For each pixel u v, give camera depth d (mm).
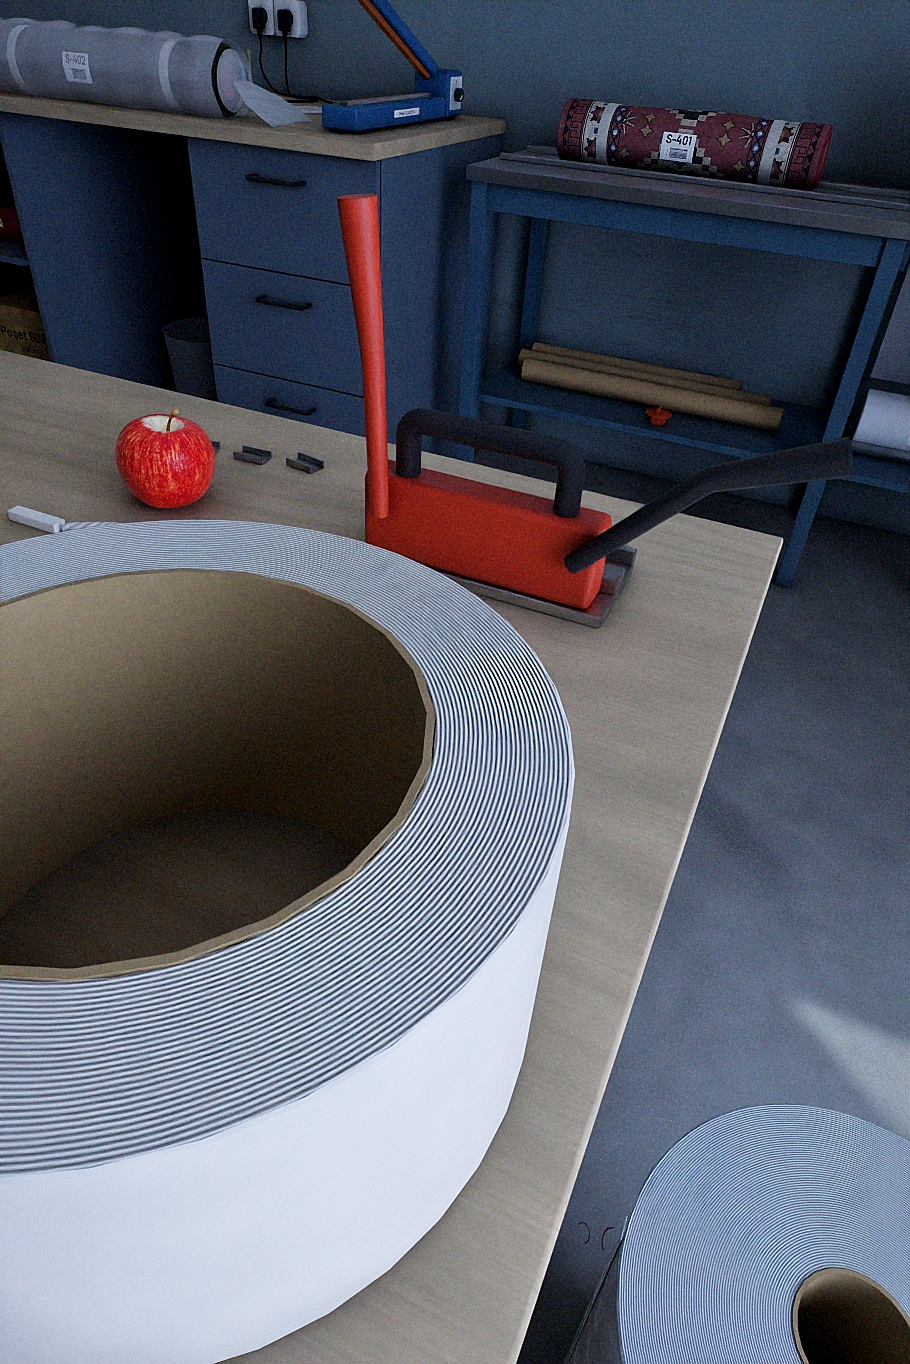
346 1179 234
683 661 589
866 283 2232
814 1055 1231
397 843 259
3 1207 188
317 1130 209
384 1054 208
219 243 2115
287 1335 281
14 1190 184
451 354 2500
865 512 2545
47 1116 192
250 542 395
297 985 220
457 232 2304
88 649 377
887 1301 564
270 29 2449
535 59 2261
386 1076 214
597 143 2026
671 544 719
